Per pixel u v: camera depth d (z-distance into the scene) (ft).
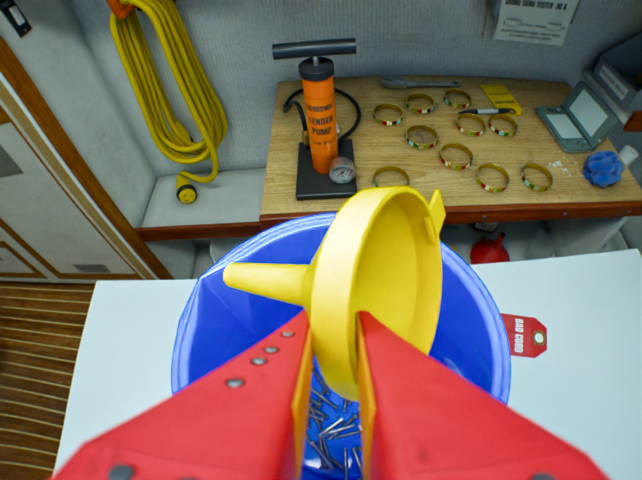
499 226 3.442
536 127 2.405
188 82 2.543
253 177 3.767
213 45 2.684
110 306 2.002
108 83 2.909
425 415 0.214
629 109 2.198
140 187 3.577
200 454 0.175
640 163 3.478
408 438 0.191
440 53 2.697
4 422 3.718
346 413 1.551
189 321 0.969
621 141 3.238
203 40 2.642
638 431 1.296
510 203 2.033
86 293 4.827
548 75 2.730
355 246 0.376
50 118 2.166
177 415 0.213
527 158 2.229
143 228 3.396
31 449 3.513
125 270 4.333
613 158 1.951
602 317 1.643
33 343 4.392
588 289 1.752
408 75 2.877
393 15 2.458
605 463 1.245
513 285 1.839
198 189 3.752
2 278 4.787
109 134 3.000
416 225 0.570
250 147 3.612
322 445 1.440
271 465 0.174
